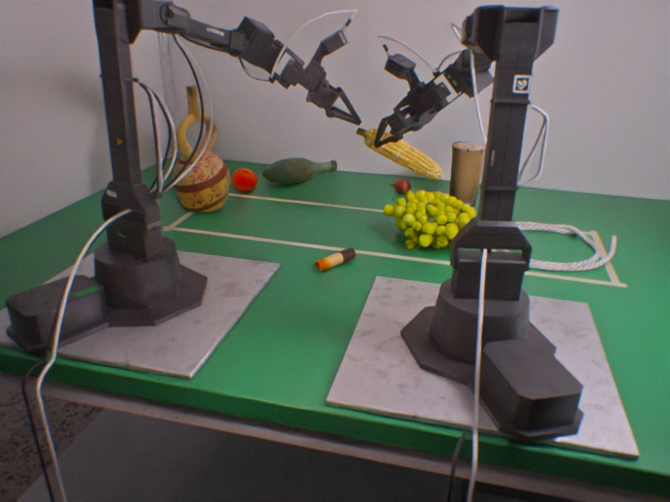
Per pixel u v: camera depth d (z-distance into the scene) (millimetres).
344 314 895
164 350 775
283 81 1051
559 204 1423
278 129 1654
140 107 1565
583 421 663
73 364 756
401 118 1028
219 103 1665
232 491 1301
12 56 1115
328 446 716
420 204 1167
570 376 653
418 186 1534
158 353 768
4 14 1084
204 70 1635
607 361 793
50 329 770
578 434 642
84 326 809
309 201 1397
